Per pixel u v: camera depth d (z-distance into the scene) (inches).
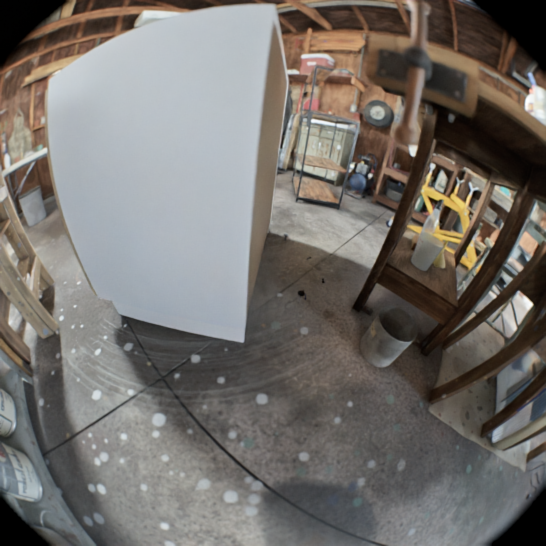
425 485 12.09
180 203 15.65
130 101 9.80
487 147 11.30
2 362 13.21
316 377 24.71
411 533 6.87
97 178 14.03
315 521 11.01
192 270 20.18
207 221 16.57
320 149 89.72
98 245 19.23
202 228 17.04
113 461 12.62
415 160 18.14
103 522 5.72
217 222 16.56
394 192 77.08
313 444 18.18
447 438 16.52
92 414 15.85
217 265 19.46
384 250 26.35
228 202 15.36
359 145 92.90
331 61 66.16
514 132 5.41
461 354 27.53
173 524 9.05
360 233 57.81
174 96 10.00
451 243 68.91
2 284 12.18
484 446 13.17
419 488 12.02
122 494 9.93
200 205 15.68
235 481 14.42
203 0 36.41
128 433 15.81
